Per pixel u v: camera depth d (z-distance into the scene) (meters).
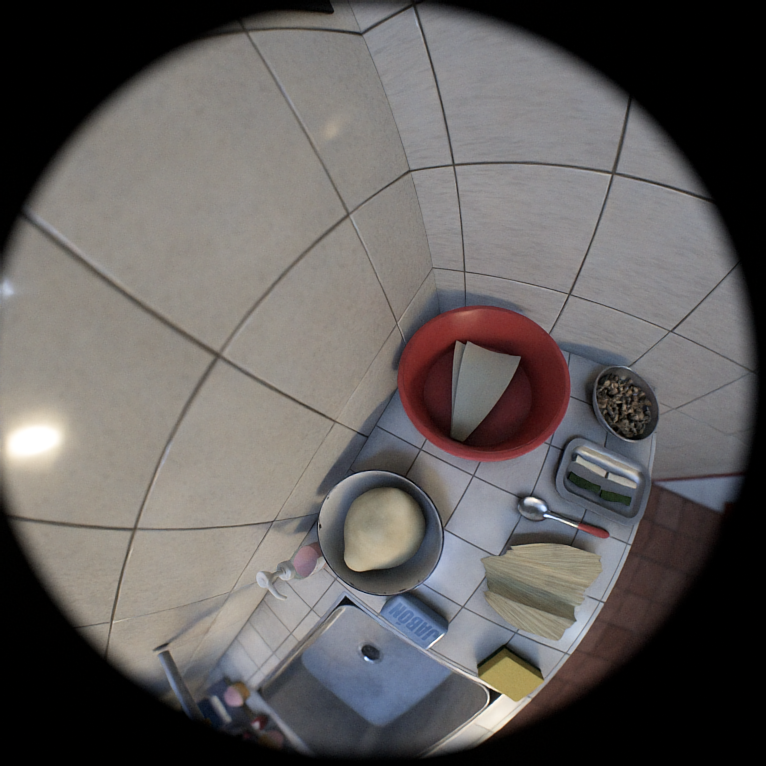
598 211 0.128
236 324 0.149
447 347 0.427
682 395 0.176
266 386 0.194
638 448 0.198
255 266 0.142
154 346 0.102
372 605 0.257
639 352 0.215
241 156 0.089
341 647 0.317
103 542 0.074
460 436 0.337
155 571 0.116
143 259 0.077
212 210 0.097
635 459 0.194
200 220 0.094
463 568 0.246
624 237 0.125
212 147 0.072
